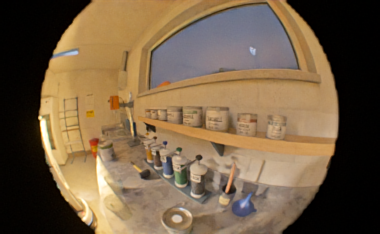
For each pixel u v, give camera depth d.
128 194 0.351
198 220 0.247
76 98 1.453
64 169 0.620
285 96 0.253
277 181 0.261
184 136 0.652
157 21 0.803
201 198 0.373
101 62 1.639
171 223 0.174
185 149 0.660
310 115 0.169
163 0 0.537
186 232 0.160
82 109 1.674
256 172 0.347
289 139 0.206
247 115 0.273
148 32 0.958
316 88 0.128
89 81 1.750
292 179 0.201
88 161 1.479
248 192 0.351
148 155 0.696
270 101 0.302
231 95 0.418
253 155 0.363
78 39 0.451
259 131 0.339
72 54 0.641
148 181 0.498
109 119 2.398
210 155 0.526
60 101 0.964
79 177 0.806
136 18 0.748
